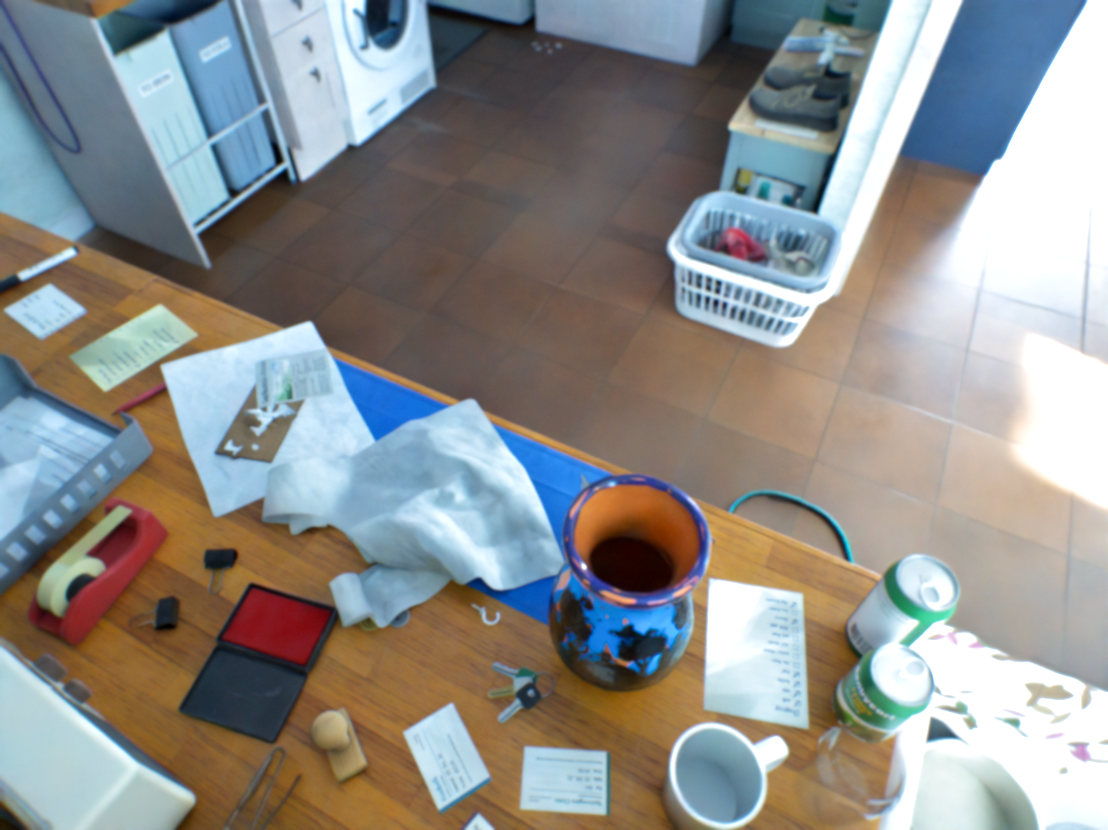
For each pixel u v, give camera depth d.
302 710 0.735
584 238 2.710
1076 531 1.916
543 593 0.814
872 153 2.112
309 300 2.493
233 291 2.523
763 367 2.292
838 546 1.889
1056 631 1.743
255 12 2.430
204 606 0.806
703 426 2.142
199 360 1.029
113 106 2.163
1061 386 2.240
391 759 0.705
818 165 2.344
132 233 2.679
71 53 2.075
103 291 1.139
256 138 2.717
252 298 2.500
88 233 2.732
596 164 3.026
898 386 2.241
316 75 2.707
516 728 0.723
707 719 0.729
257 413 0.963
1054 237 2.712
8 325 1.091
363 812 0.676
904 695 0.635
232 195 2.887
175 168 2.449
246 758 0.706
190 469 0.923
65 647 0.776
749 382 2.252
